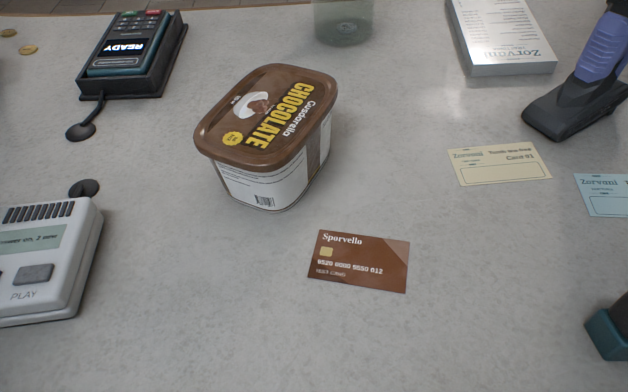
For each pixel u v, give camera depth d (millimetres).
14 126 558
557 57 572
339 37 647
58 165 504
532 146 469
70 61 653
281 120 400
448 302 360
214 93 577
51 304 349
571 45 587
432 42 619
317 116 398
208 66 620
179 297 381
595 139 470
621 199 416
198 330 360
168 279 394
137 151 511
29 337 368
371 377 326
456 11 634
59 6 2870
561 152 461
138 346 355
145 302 380
